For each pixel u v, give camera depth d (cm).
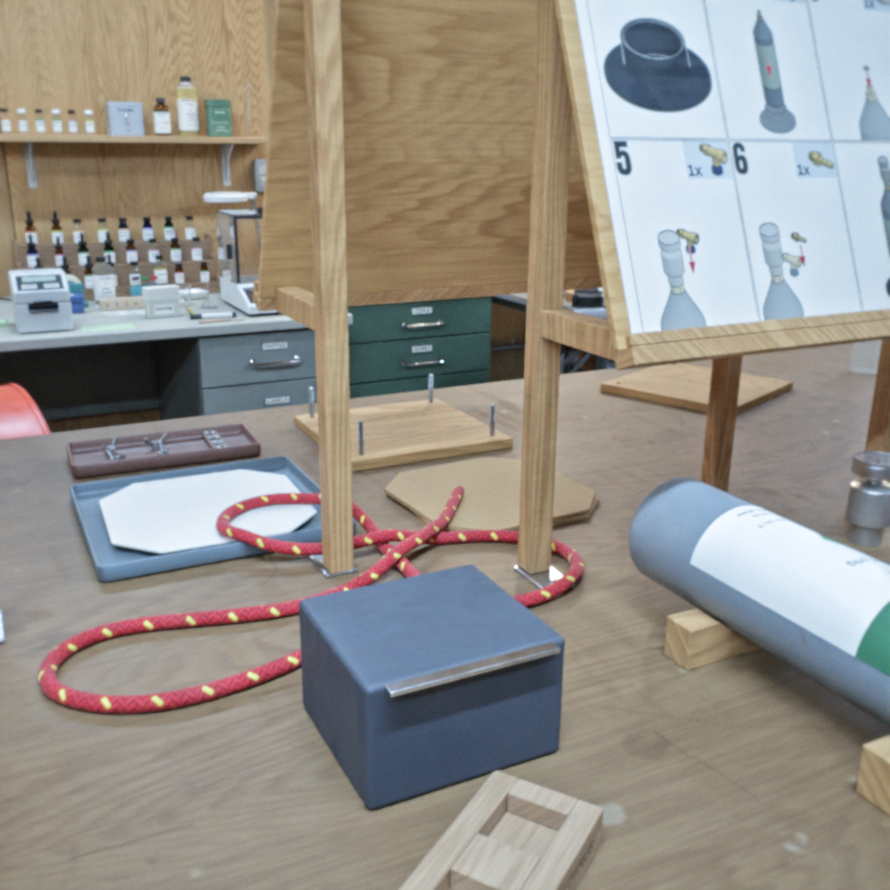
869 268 69.5
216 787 50.8
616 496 93.8
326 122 65.2
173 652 64.3
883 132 71.7
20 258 284.8
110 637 65.6
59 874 44.7
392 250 82.0
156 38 291.3
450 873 42.3
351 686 48.5
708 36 65.1
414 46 71.3
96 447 105.6
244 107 308.7
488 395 131.7
